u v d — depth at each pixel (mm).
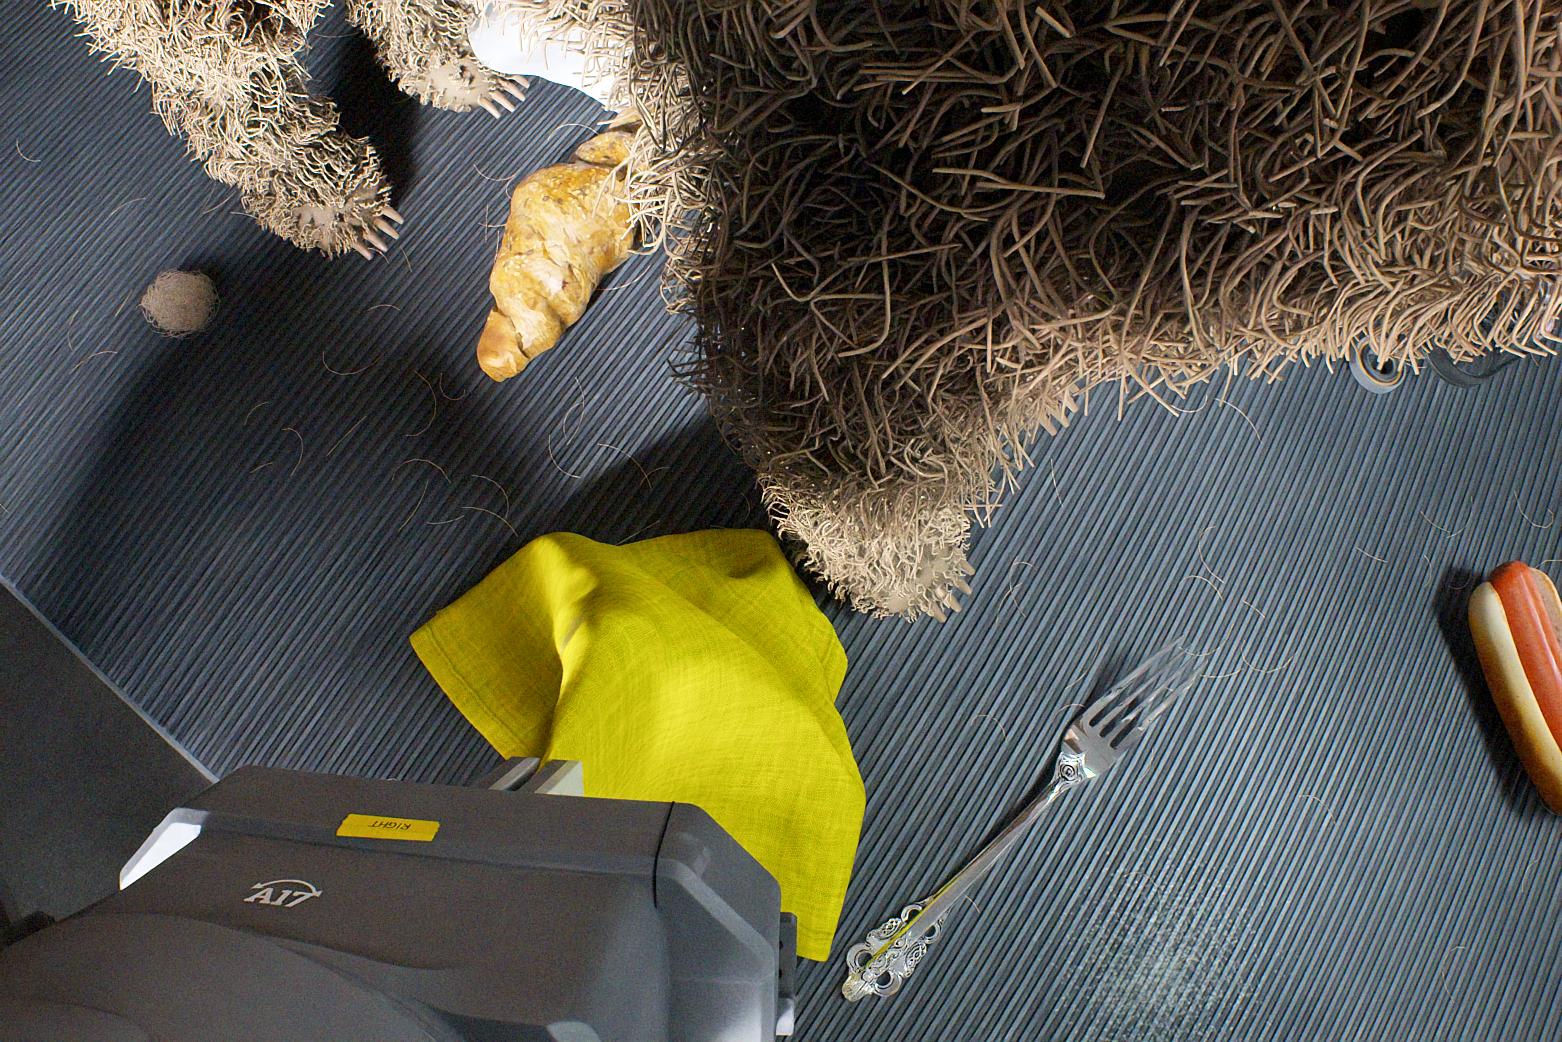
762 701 349
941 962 380
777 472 292
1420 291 123
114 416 441
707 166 201
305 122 411
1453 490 447
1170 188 112
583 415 446
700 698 322
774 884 165
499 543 428
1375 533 439
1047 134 116
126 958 80
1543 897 389
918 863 392
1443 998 375
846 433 197
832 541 380
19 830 1149
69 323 456
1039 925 385
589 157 443
